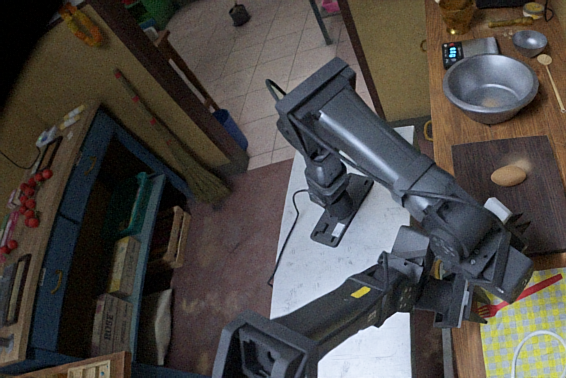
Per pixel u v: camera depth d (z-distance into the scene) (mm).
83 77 785
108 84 880
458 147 784
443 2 850
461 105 743
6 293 652
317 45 2003
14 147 701
